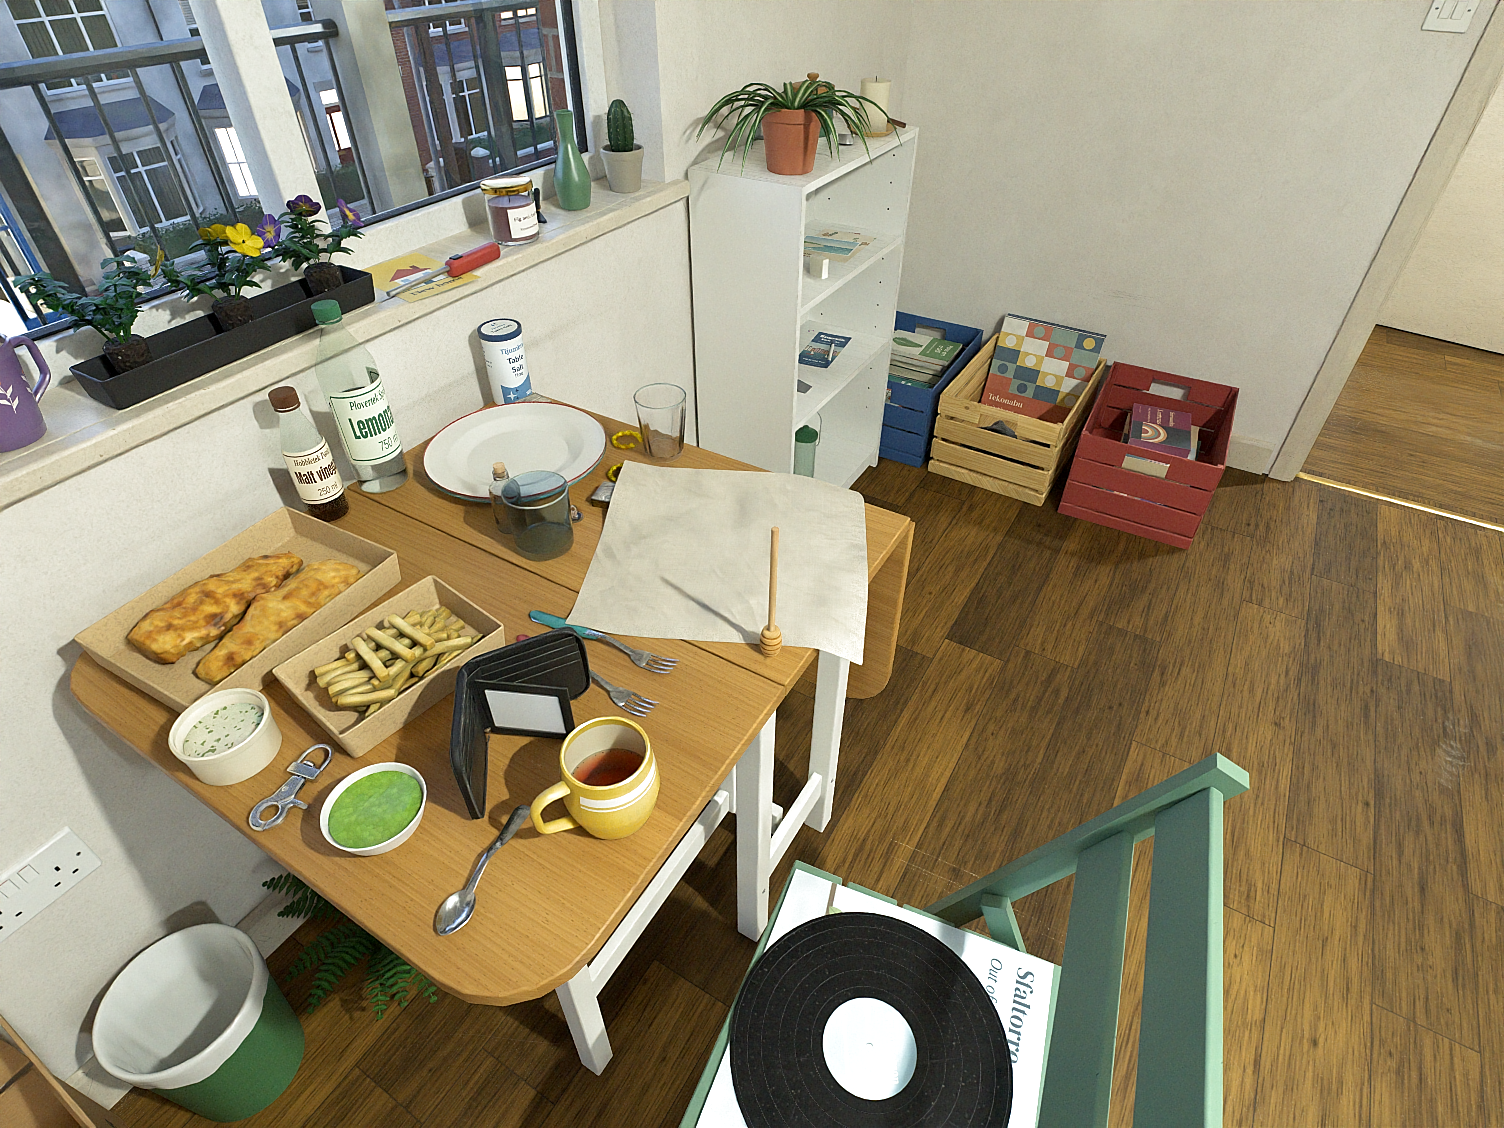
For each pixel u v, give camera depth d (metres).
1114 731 1.763
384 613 0.934
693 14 1.542
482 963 0.664
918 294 2.810
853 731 1.764
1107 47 2.147
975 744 1.737
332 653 0.899
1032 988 0.910
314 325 1.102
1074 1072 0.656
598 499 1.135
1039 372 2.626
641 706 0.870
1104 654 1.939
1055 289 2.561
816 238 2.071
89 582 0.963
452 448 1.223
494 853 0.739
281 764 0.814
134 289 0.934
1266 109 2.045
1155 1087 0.575
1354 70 1.919
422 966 0.662
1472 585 2.128
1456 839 1.559
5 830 0.972
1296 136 2.044
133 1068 1.089
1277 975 1.365
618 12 1.491
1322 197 2.084
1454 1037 1.288
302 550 1.069
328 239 1.207
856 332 2.320
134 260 0.928
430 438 1.290
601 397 1.698
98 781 1.051
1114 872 0.769
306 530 1.077
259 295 1.092
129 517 0.977
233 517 1.092
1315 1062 1.263
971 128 2.430
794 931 0.958
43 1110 1.086
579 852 0.740
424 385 1.293
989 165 2.461
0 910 0.988
